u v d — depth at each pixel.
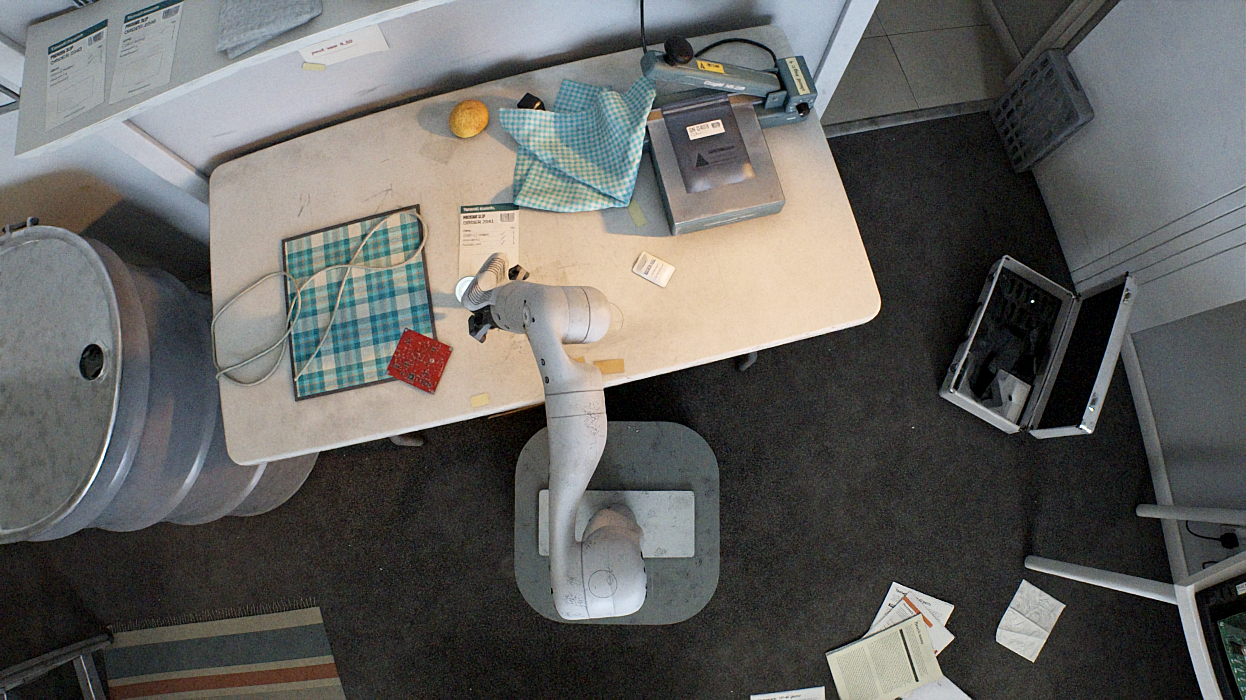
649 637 1.644
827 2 1.204
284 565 1.687
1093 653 1.584
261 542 1.701
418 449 1.759
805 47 1.358
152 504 1.130
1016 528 1.680
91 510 0.949
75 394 0.954
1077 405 1.456
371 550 1.699
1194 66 1.154
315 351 1.058
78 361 0.967
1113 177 1.531
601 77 1.170
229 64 0.653
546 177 1.124
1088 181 1.643
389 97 1.182
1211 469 1.447
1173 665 1.561
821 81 1.489
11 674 1.305
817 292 1.078
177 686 1.592
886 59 2.003
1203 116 1.168
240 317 1.083
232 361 1.066
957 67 1.998
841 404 1.769
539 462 1.456
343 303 1.081
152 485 1.089
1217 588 0.930
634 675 1.621
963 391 1.704
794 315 1.070
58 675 1.595
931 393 1.771
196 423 1.183
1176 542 1.597
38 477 0.921
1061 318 1.715
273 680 1.606
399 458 1.754
